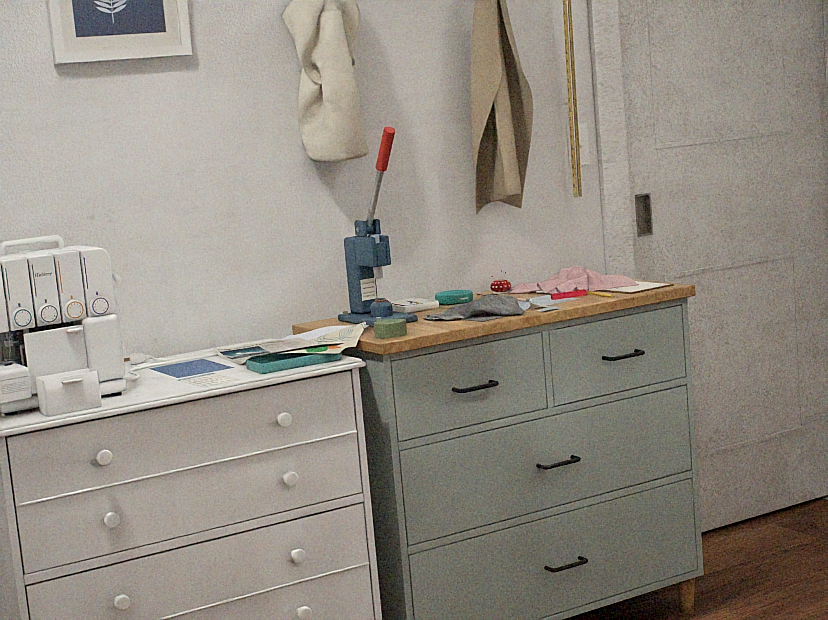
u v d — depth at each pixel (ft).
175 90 11.069
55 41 10.495
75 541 9.300
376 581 10.470
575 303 11.451
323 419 10.148
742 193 14.217
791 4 14.345
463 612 11.047
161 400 9.479
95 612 9.408
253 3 11.337
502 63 12.177
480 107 12.175
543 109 12.828
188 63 11.104
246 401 9.835
